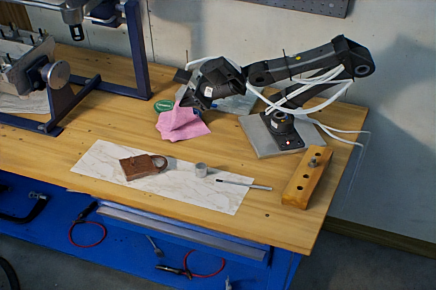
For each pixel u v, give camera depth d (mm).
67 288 2270
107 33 1969
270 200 1512
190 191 1536
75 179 1572
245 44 1787
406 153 1919
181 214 1483
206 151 1652
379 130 1878
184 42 1873
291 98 1548
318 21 1622
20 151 1656
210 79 1485
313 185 1483
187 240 1672
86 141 1687
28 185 2434
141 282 2289
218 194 1528
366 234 2387
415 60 1611
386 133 1878
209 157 1634
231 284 2067
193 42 1859
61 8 1424
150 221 1638
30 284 2284
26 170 1601
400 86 1703
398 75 1674
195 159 1628
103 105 1811
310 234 1428
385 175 2045
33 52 1599
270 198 1517
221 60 1464
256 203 1504
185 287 2058
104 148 1663
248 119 1732
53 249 2195
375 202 2190
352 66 1438
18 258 2377
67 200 2370
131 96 1834
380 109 1804
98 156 1638
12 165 1614
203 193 1530
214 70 1456
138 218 1646
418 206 2118
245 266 2124
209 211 1485
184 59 1937
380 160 1992
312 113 1777
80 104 1816
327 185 1551
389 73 1679
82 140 1690
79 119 1761
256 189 1541
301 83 1549
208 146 1668
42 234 2239
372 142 1935
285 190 1470
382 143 1922
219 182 1560
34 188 2421
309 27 1650
